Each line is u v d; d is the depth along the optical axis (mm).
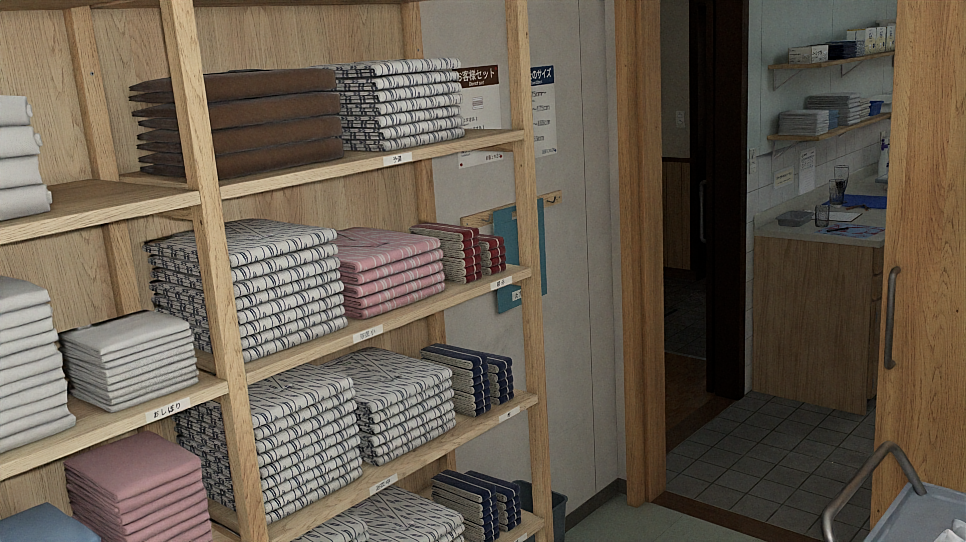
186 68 1493
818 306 4176
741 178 4129
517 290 2896
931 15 2401
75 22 1709
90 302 1833
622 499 3552
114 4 1668
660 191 3283
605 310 3374
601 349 3385
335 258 1848
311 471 1865
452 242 2161
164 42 1889
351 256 1949
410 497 2368
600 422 3443
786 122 4263
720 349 4408
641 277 3287
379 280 1952
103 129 1775
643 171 3175
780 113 4273
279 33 2105
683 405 4397
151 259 1860
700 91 6211
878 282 3994
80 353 1534
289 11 2119
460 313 2737
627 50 3036
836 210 4589
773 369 4408
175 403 1553
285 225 1913
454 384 2282
